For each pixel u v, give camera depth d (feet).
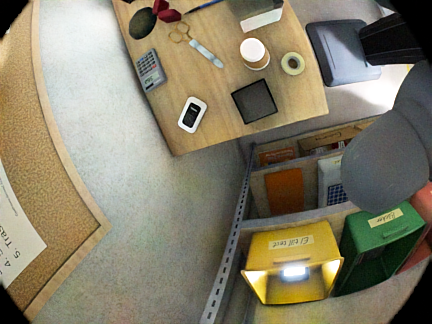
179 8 1.001
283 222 1.621
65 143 0.737
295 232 1.482
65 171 0.692
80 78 0.848
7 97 0.322
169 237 1.410
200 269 1.682
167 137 1.657
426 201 0.548
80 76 0.847
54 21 0.506
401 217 0.745
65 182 0.677
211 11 0.963
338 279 1.283
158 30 1.151
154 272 1.112
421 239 0.485
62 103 0.721
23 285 0.222
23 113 0.442
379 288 0.882
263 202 3.266
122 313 0.690
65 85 0.734
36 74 0.479
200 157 2.354
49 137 0.611
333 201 2.662
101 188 0.935
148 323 0.812
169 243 1.385
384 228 0.830
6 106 0.325
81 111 0.864
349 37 1.814
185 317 1.174
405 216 0.708
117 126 1.159
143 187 1.294
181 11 1.014
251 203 4.453
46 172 0.573
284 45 0.948
